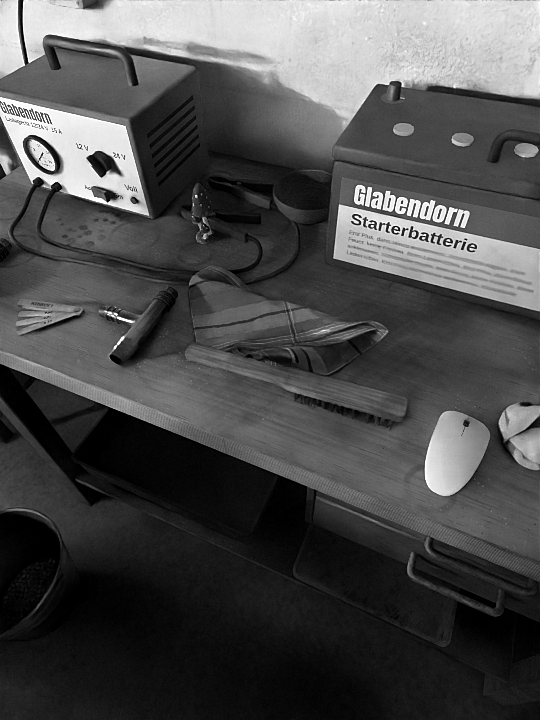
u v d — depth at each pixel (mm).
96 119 711
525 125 621
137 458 1328
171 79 767
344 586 1116
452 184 583
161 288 733
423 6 678
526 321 676
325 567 1142
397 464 545
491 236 608
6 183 919
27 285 743
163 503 1202
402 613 1080
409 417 583
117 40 904
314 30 754
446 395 602
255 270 755
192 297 709
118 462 1322
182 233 816
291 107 858
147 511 1238
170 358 648
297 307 678
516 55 676
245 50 819
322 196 840
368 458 551
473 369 626
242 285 723
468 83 722
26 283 746
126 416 1400
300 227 820
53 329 685
